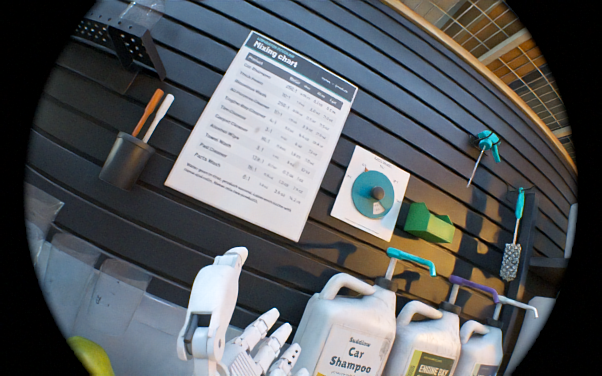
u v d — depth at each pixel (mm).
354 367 410
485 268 699
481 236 690
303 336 438
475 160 739
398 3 710
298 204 548
